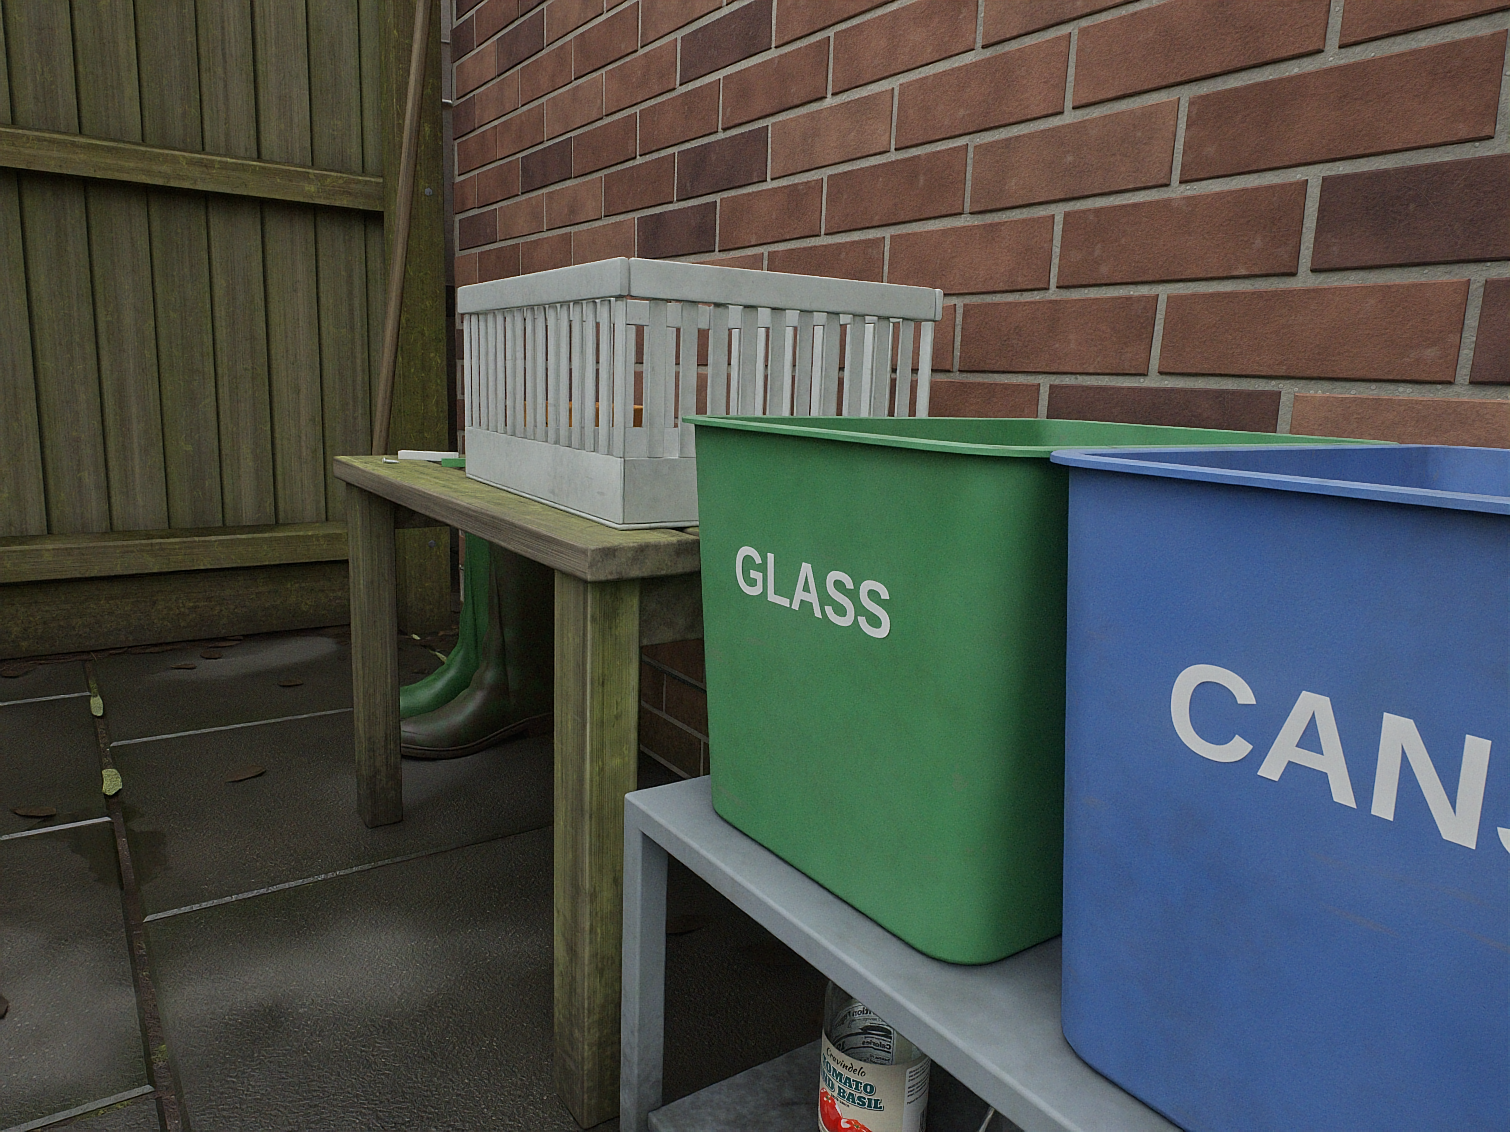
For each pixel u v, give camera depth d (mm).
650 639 783
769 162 1251
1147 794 407
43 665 1971
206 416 2113
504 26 1873
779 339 818
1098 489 408
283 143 2111
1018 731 497
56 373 1958
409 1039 918
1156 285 835
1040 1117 431
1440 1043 328
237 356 2129
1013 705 491
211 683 1899
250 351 2140
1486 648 303
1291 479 337
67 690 1831
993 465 461
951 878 515
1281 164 744
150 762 1520
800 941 565
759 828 651
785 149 1219
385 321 2061
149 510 2083
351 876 1205
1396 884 333
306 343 2198
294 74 2101
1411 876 329
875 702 540
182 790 1426
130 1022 927
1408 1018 335
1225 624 371
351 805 1398
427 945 1067
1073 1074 449
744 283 787
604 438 785
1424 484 630
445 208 2585
